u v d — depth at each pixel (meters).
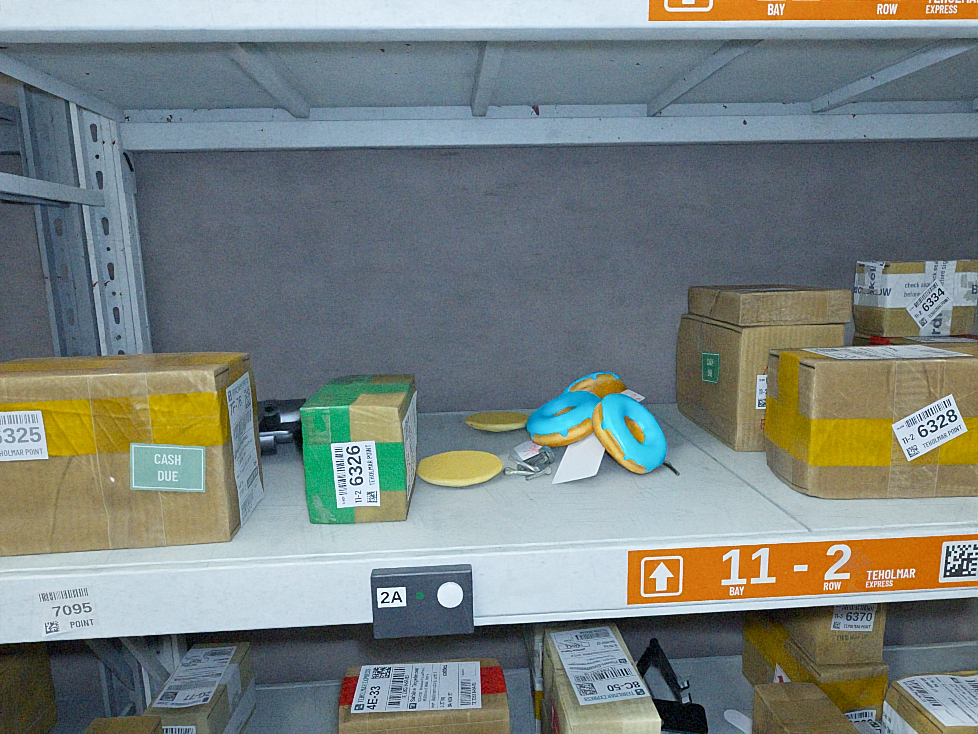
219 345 0.991
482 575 0.524
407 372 1.017
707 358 0.839
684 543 0.532
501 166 0.972
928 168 1.013
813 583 0.544
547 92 0.856
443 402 1.028
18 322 0.967
